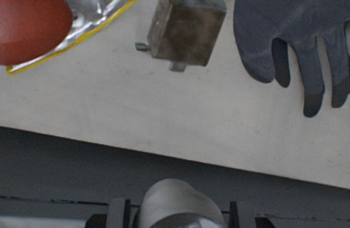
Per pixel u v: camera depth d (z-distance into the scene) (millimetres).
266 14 566
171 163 788
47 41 489
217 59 601
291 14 567
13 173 709
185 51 554
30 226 667
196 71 604
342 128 673
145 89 605
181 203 220
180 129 637
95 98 601
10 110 592
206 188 770
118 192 728
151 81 601
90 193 715
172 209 217
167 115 625
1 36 473
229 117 639
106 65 584
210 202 230
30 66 555
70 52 570
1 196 680
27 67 555
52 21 485
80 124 613
